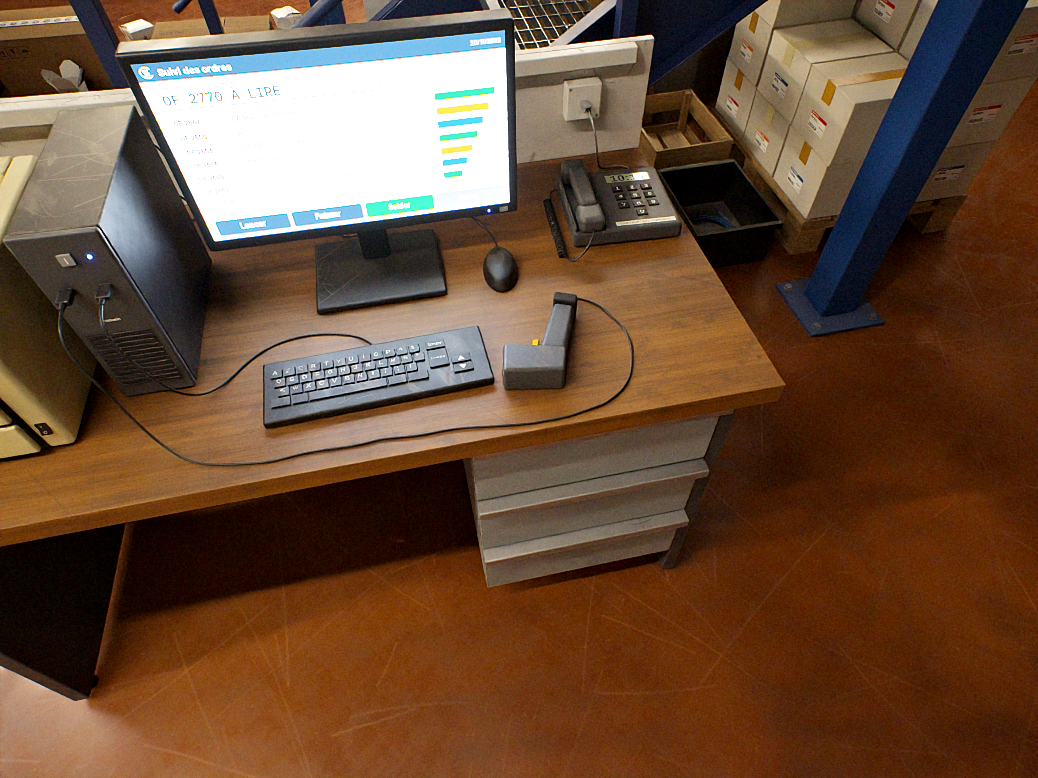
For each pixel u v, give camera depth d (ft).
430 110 3.064
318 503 5.620
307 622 4.972
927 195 7.399
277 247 3.950
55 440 2.979
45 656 4.222
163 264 3.101
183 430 3.088
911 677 4.684
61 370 3.008
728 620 4.940
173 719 4.572
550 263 3.827
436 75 2.950
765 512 5.511
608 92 4.246
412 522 5.491
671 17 5.120
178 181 3.081
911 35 6.705
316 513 5.559
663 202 3.999
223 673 4.753
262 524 5.502
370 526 5.473
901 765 4.347
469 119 3.137
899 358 6.590
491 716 4.541
